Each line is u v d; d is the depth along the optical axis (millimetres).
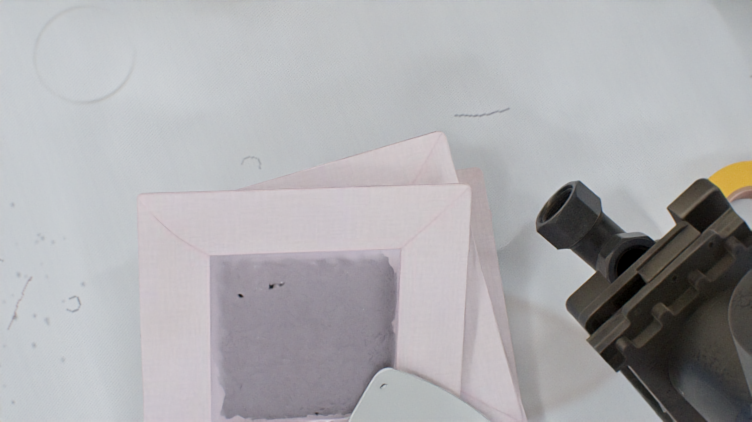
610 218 774
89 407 831
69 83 868
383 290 751
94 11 876
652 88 865
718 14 874
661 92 864
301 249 739
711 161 856
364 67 868
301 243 738
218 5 877
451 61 869
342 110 863
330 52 870
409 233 744
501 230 849
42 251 849
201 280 738
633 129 860
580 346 837
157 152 858
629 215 850
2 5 878
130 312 841
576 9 875
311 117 863
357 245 743
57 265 847
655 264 658
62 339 839
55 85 868
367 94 865
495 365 791
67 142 861
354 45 871
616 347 659
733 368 637
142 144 859
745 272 662
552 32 873
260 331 747
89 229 851
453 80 867
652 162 856
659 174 854
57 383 834
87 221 852
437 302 760
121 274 845
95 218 852
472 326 786
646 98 864
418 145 766
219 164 857
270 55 871
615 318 662
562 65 869
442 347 770
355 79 867
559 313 840
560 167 856
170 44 872
